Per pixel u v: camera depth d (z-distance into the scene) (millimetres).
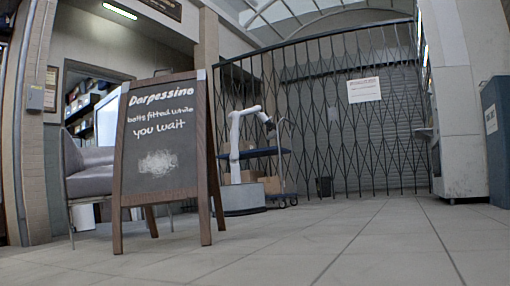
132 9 2541
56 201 2510
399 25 5017
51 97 2335
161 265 865
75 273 806
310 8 5142
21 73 1540
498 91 1328
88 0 2336
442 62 1797
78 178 1358
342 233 1187
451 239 866
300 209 2785
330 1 5001
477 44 1678
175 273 757
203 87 1263
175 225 2307
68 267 904
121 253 1106
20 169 1661
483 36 1649
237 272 730
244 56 3703
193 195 1181
